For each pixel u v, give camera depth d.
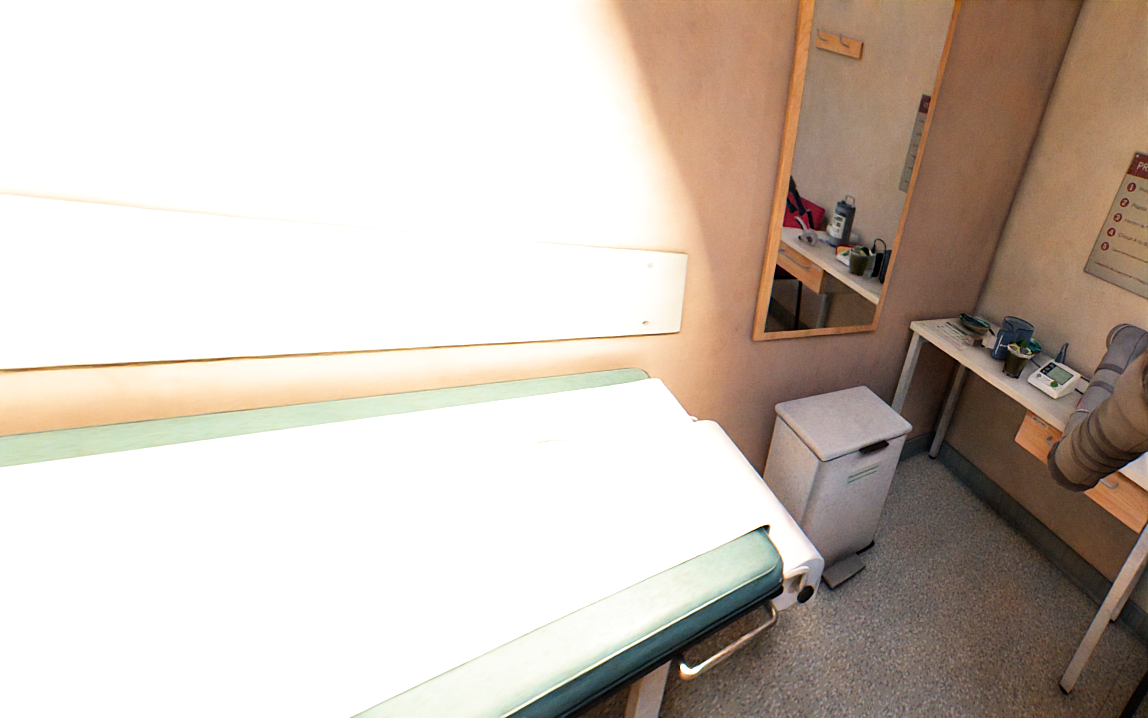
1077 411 0.945
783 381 1.462
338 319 0.800
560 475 0.776
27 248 0.662
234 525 0.635
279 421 0.762
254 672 0.530
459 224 0.834
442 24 0.743
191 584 0.582
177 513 0.638
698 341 1.202
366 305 0.809
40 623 0.547
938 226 1.645
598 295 0.995
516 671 0.557
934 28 1.262
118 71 0.647
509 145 0.829
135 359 0.728
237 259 0.728
